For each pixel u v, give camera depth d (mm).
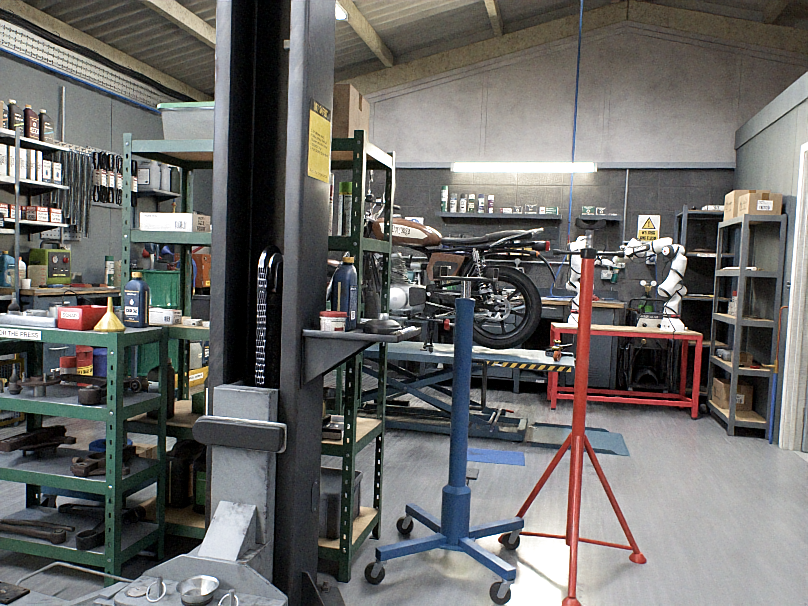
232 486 1896
